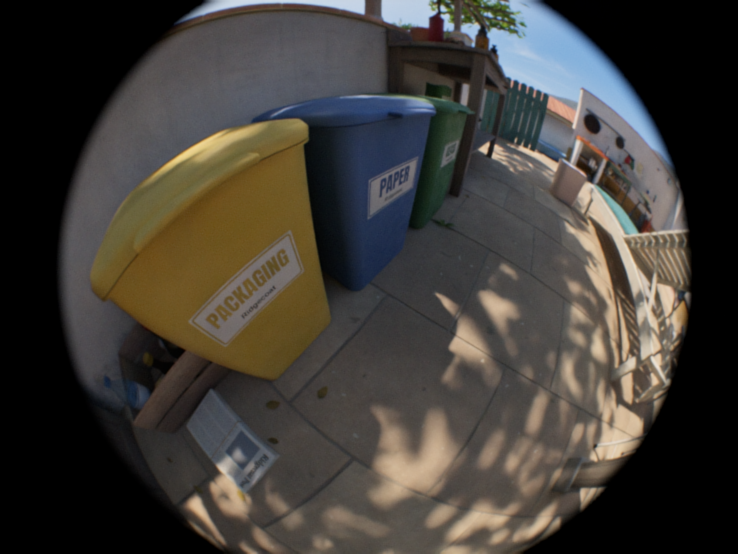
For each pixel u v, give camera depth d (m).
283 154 0.200
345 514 0.232
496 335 0.562
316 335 0.552
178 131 0.271
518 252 0.797
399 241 0.704
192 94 0.228
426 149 0.568
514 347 0.530
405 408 0.444
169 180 0.112
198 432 0.293
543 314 0.595
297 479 0.296
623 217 0.642
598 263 0.781
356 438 0.392
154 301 0.128
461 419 0.412
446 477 0.304
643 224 1.308
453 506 0.233
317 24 0.305
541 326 0.565
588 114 1.426
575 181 1.030
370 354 0.540
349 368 0.514
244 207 0.197
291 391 0.462
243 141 0.153
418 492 0.283
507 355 0.516
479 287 0.679
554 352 0.495
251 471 0.264
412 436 0.394
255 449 0.313
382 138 0.326
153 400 0.209
